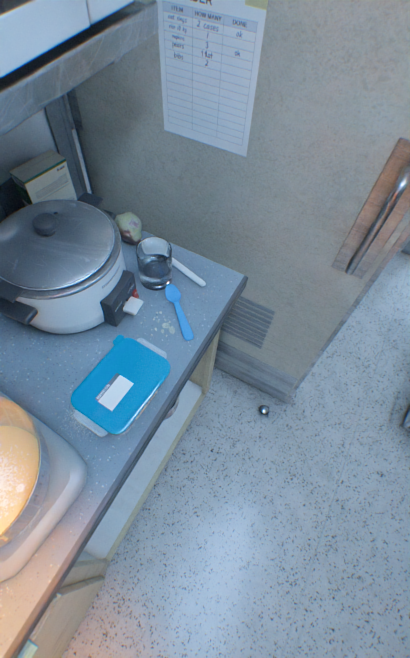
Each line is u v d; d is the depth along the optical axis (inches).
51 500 23.82
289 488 59.31
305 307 44.22
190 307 33.84
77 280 26.46
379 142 26.68
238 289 35.10
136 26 20.65
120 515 52.02
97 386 26.47
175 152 36.40
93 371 27.05
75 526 24.37
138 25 20.75
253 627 49.97
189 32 27.40
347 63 24.09
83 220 28.60
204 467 60.55
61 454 25.33
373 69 23.65
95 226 28.58
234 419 64.92
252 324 52.33
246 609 50.96
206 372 54.54
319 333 46.64
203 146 34.28
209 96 30.35
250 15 24.72
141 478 54.66
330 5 22.34
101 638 48.83
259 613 50.78
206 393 62.24
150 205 44.17
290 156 30.82
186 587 52.04
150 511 56.90
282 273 41.78
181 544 54.75
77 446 27.05
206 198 38.93
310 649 48.96
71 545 23.80
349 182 30.00
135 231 36.25
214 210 39.66
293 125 28.78
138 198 44.29
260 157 32.25
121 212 48.02
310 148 29.48
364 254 31.86
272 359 57.21
